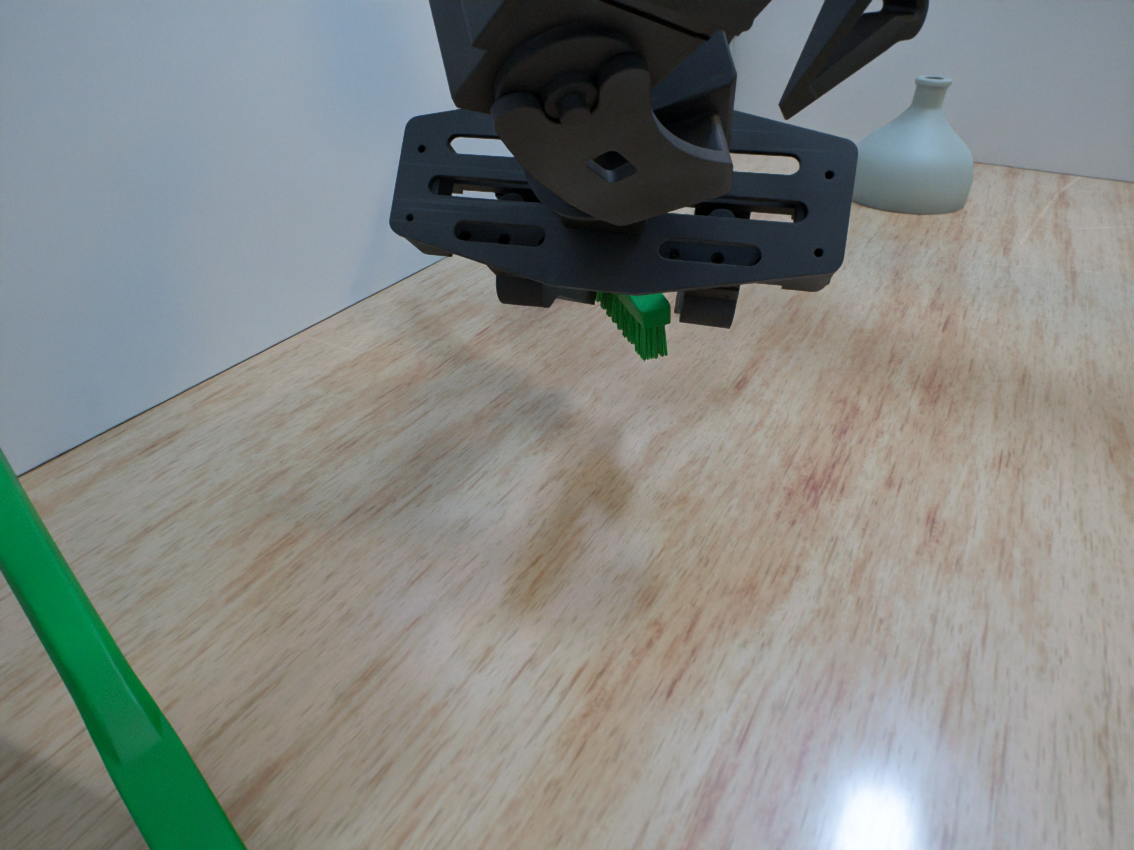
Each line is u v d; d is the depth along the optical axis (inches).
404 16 16.46
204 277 14.08
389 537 11.03
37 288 11.55
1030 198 25.63
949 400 14.39
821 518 11.45
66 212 11.57
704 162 6.06
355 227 17.16
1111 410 14.12
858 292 18.75
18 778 7.85
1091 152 27.51
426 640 9.42
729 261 9.03
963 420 13.80
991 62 27.73
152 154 12.48
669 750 8.17
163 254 13.21
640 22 4.41
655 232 8.67
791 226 8.35
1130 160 27.02
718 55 5.95
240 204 14.28
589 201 6.29
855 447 13.05
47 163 11.13
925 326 17.13
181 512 11.48
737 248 9.03
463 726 8.40
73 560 10.58
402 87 17.09
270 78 14.00
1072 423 13.73
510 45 4.33
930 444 13.14
